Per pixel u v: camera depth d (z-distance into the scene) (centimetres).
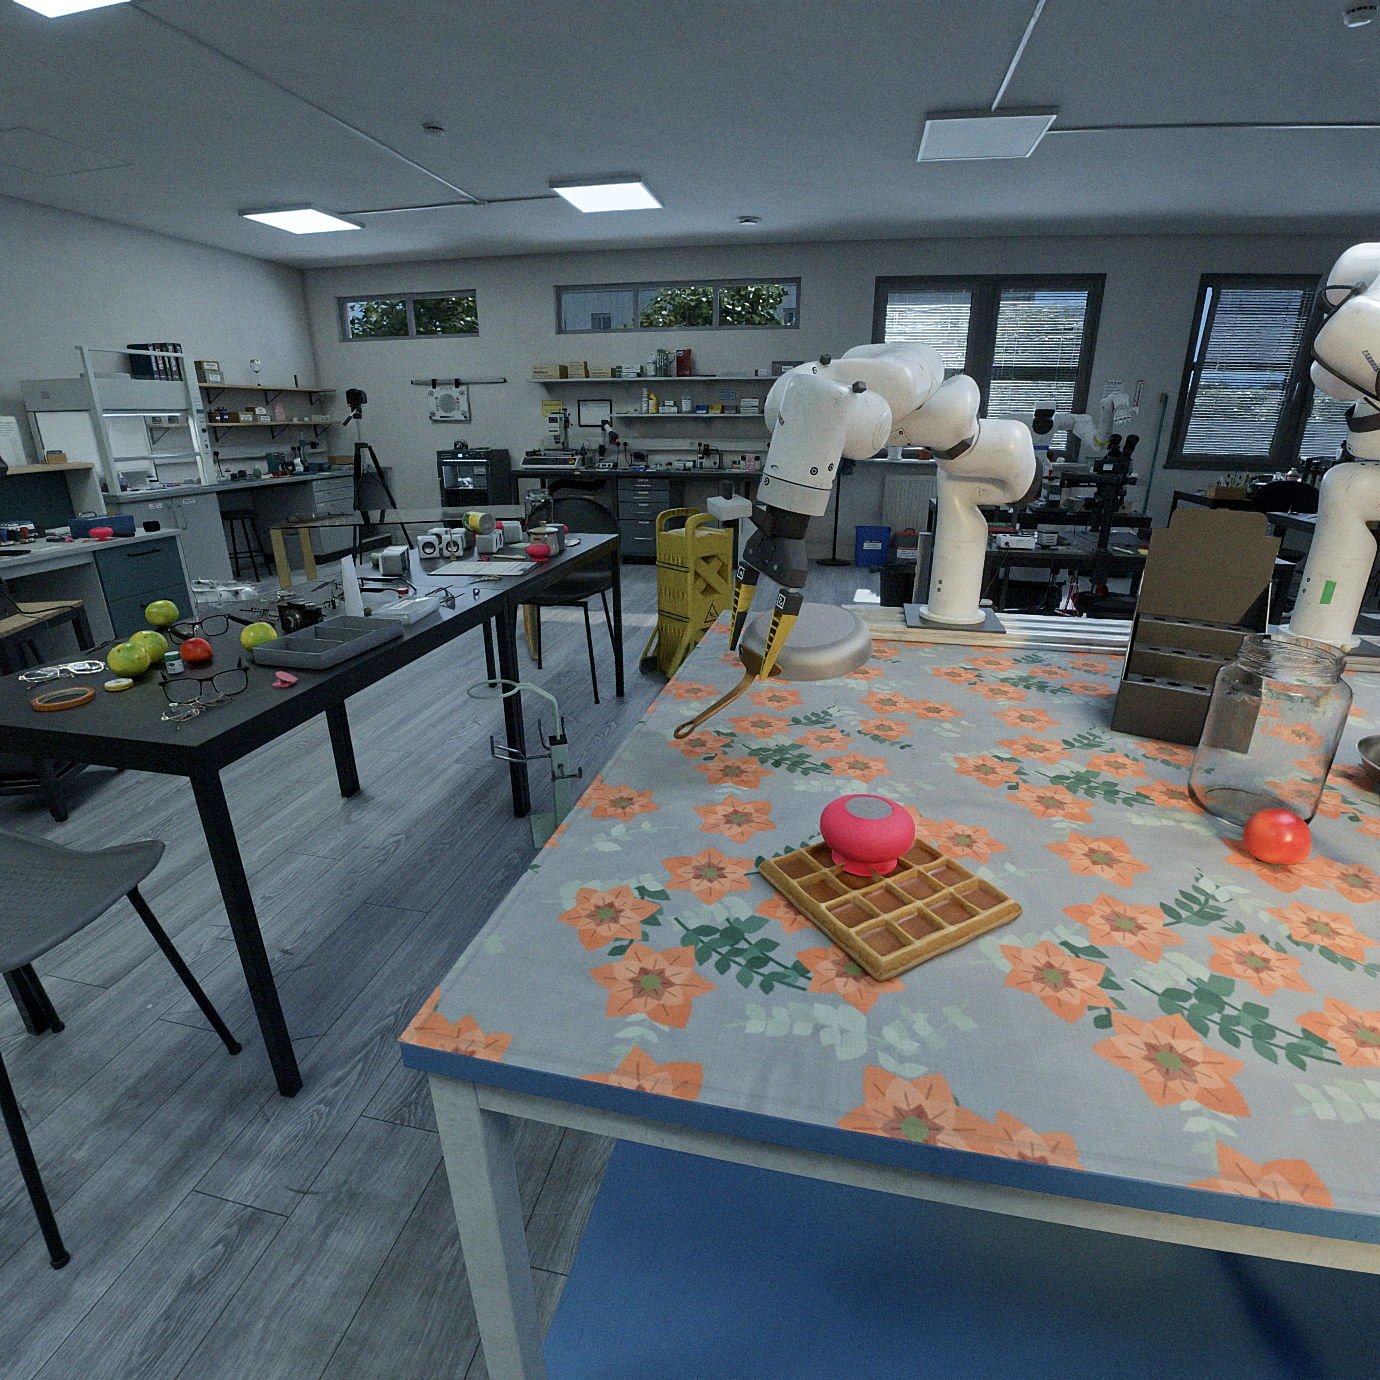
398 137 364.2
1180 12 242.0
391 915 186.1
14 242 431.9
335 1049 145.4
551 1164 123.0
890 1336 79.5
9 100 300.1
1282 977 54.3
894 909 61.0
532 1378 65.5
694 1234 90.5
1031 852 71.0
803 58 285.0
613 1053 48.3
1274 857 67.0
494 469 665.8
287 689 132.0
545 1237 111.4
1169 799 80.9
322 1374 93.3
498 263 639.1
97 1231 109.7
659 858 70.2
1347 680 118.8
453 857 211.3
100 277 488.3
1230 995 52.7
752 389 634.1
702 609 346.4
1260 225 502.8
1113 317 561.8
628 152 390.6
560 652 398.4
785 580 76.4
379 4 243.1
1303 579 127.8
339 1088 136.7
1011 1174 41.4
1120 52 272.1
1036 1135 42.4
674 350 635.7
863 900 61.3
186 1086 136.0
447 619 178.7
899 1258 87.5
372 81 301.2
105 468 443.0
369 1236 110.9
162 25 247.0
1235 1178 39.4
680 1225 91.6
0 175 391.4
